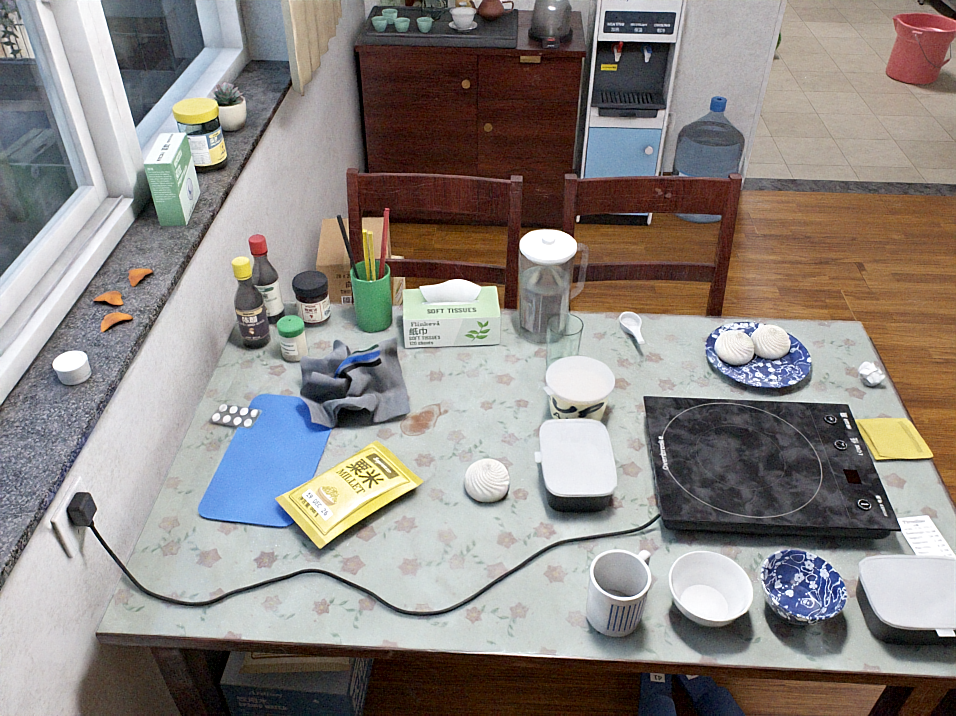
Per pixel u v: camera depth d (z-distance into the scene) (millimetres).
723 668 1131
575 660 1138
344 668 1644
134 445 1381
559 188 3262
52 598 1144
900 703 1250
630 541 1288
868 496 1295
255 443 1435
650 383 1574
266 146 2053
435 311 1619
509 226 1965
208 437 1457
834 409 1447
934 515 1332
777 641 1157
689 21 3257
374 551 1271
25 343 1246
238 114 1868
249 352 1638
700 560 1199
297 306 1678
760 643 1155
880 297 3079
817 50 5077
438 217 3375
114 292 1393
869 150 4023
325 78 2658
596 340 1673
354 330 1694
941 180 3790
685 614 1136
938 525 1316
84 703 1245
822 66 4872
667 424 1416
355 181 1944
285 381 1572
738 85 3409
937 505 1348
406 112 3094
